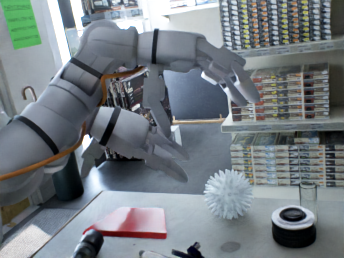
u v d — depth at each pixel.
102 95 0.448
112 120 0.541
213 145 3.228
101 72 0.430
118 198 0.705
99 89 0.435
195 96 3.931
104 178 2.903
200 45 0.425
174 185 2.594
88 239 0.525
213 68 0.434
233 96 0.489
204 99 3.900
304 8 1.681
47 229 2.266
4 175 0.361
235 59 0.428
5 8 2.370
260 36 1.791
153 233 0.565
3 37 2.350
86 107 0.429
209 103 3.889
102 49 0.428
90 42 0.429
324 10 1.655
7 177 0.361
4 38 2.357
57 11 2.988
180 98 4.000
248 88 0.430
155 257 0.419
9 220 2.389
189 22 4.258
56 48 2.819
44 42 2.701
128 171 2.964
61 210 2.479
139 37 0.437
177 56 0.425
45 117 0.392
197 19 4.213
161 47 0.426
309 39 1.718
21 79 2.482
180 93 3.988
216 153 3.041
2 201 0.375
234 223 0.565
